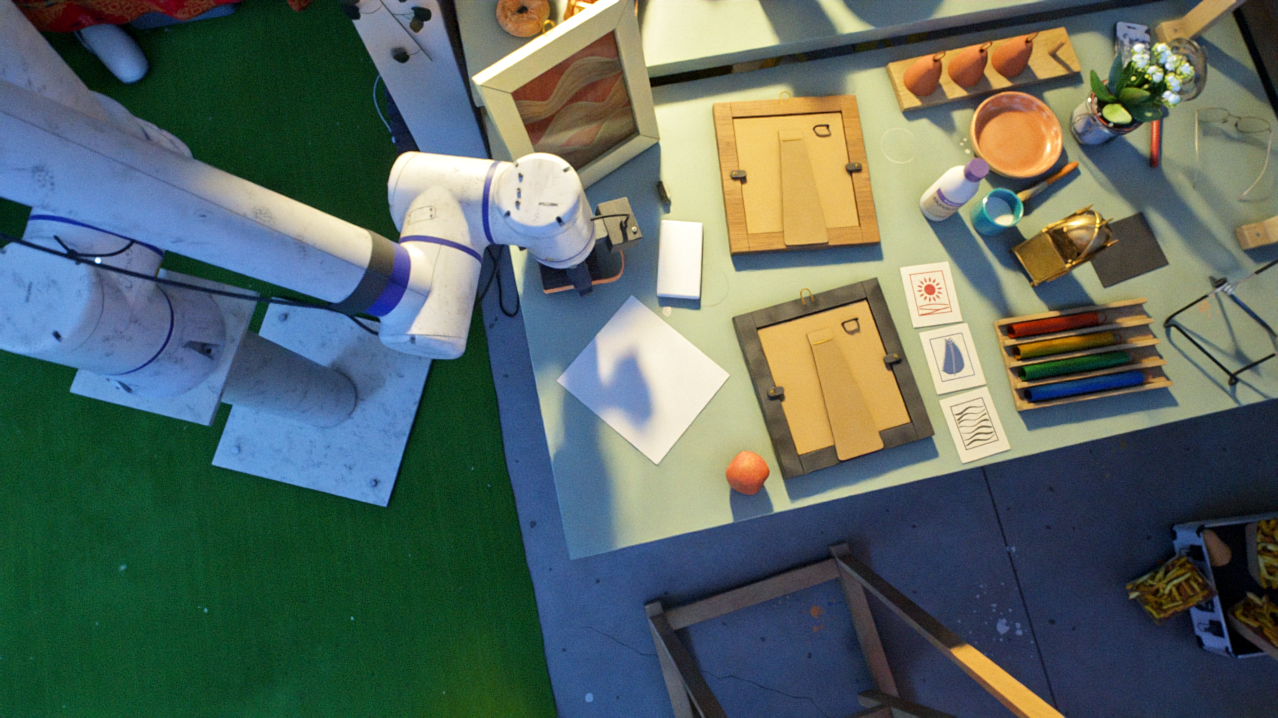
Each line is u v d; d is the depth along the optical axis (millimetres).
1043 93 1241
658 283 1123
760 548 1868
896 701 1561
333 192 2000
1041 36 1246
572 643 1797
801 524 1885
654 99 1201
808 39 1189
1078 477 1949
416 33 1182
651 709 1776
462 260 811
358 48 2093
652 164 1177
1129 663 1856
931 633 1292
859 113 1216
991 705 1818
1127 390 1119
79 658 1730
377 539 1820
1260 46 2103
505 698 1760
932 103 1213
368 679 1753
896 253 1168
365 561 1808
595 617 1813
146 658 1737
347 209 1992
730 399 1105
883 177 1194
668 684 1747
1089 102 1156
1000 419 1120
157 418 1853
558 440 1079
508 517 1847
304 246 678
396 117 1475
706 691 1310
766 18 1192
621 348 1111
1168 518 1938
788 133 1179
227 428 1843
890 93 1226
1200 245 1198
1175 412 1137
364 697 1744
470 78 1143
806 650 1822
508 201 795
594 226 920
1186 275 1186
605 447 1080
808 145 1180
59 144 534
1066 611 1875
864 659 1825
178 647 1746
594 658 1793
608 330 1115
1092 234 1036
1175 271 1186
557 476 1068
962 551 1893
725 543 1866
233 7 2080
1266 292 1187
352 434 1856
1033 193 1184
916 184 1194
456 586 1807
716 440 1091
